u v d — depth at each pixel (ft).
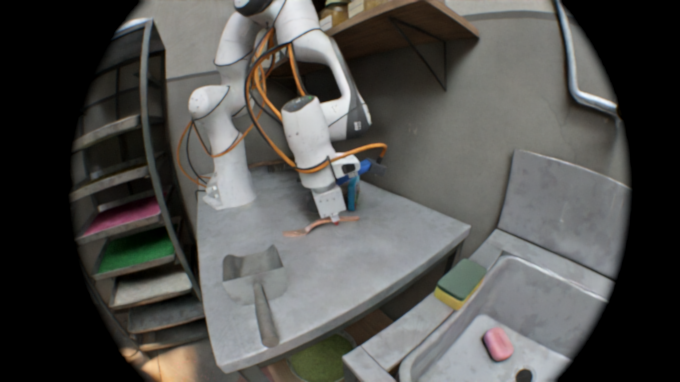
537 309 1.010
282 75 3.425
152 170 1.792
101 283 2.178
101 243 2.230
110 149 2.165
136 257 2.082
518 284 1.149
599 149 0.761
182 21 2.281
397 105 2.193
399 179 2.430
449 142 1.813
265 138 1.249
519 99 1.205
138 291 2.124
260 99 3.692
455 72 1.568
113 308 1.547
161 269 2.724
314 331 0.915
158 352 2.167
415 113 2.036
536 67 1.009
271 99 3.816
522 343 1.035
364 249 1.506
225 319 0.889
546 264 1.037
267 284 1.018
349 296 1.103
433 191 2.082
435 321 0.841
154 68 2.316
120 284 2.087
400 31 1.215
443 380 0.959
